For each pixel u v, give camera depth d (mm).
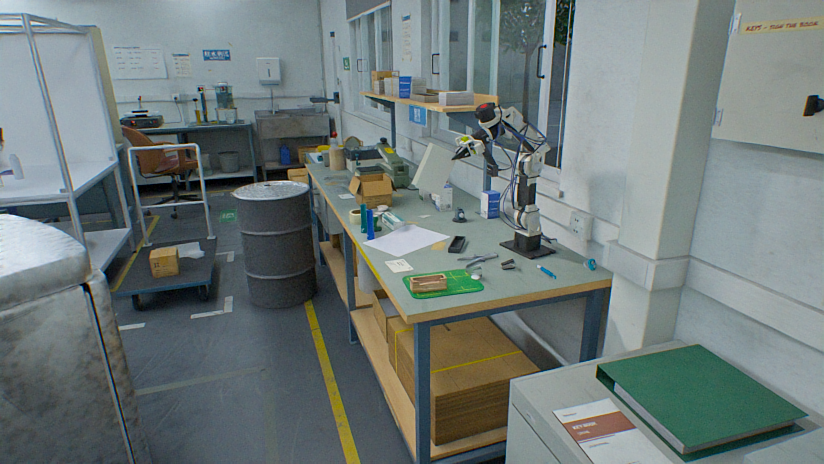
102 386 1489
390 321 2091
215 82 6449
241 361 2537
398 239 1957
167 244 3674
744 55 1046
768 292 1119
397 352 2012
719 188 1232
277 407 2190
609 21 1525
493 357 1822
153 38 6070
